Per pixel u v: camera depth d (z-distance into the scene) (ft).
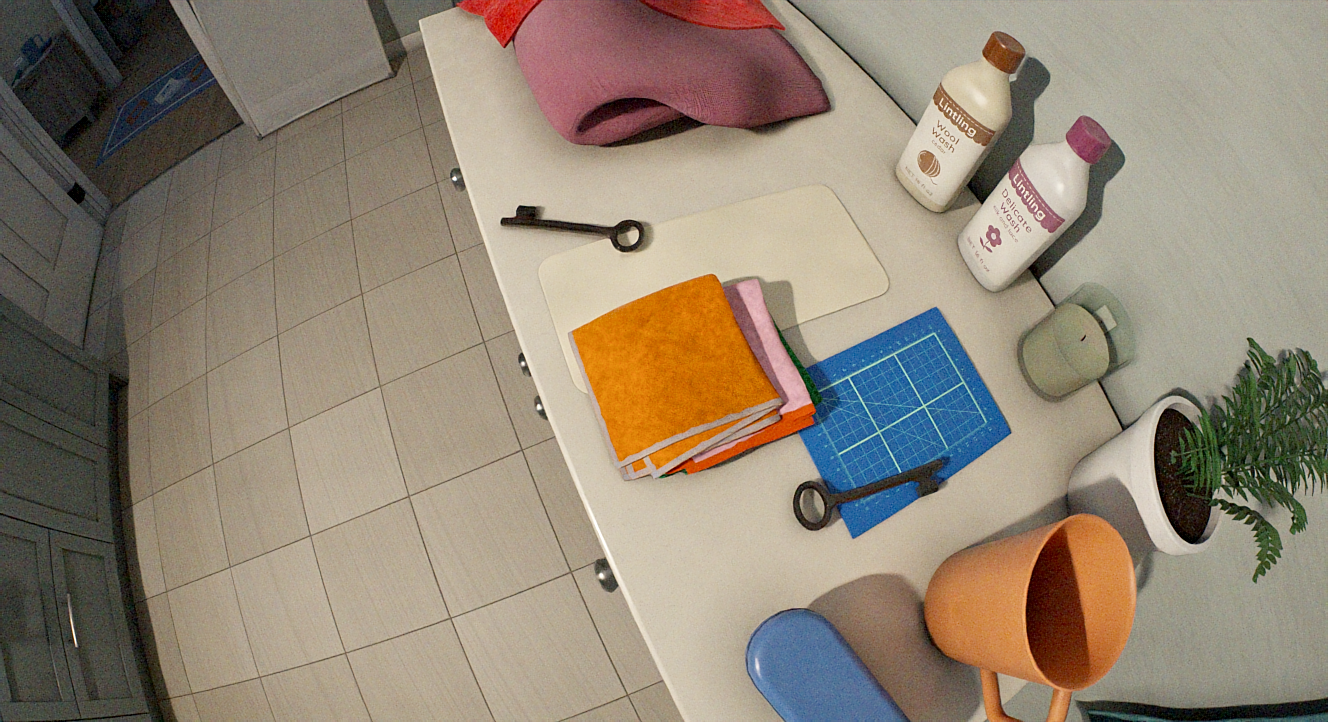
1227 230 0.783
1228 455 0.667
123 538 3.337
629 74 1.357
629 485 1.206
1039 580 0.998
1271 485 0.536
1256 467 0.667
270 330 4.303
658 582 1.123
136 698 2.382
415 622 3.435
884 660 1.055
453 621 3.463
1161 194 0.956
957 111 1.235
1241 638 0.839
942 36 1.456
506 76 1.749
